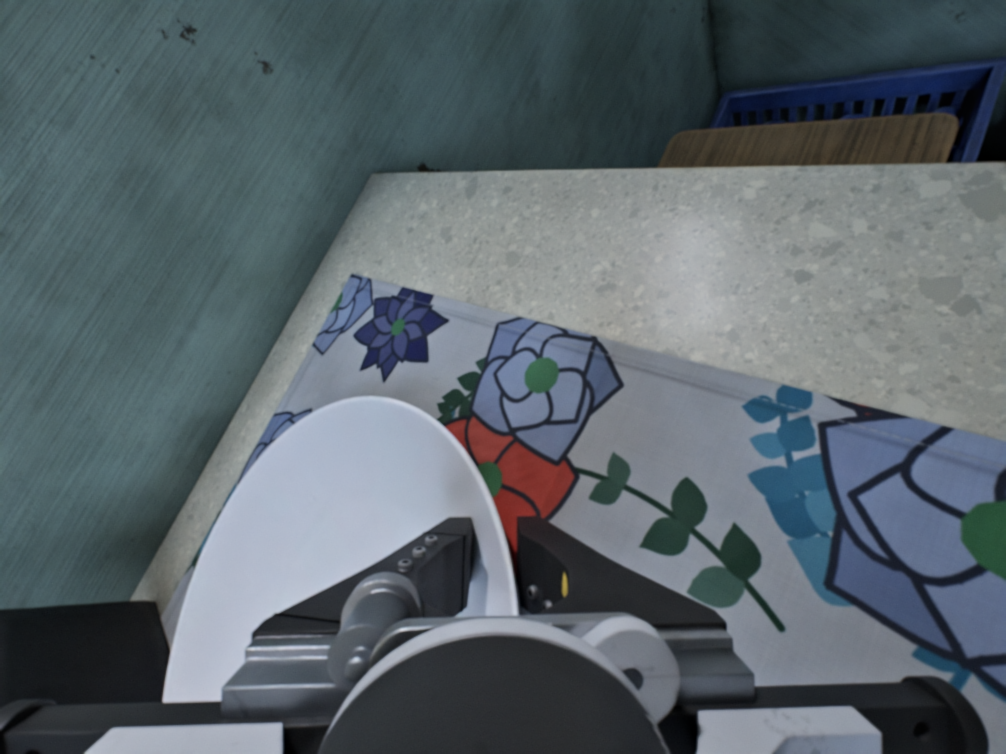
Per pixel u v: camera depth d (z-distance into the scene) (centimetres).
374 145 37.4
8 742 7.2
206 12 26.9
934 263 14.2
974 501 11.7
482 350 23.2
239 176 30.6
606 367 19.0
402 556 12.8
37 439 26.5
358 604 8.2
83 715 7.6
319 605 9.9
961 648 10.9
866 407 13.7
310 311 34.4
